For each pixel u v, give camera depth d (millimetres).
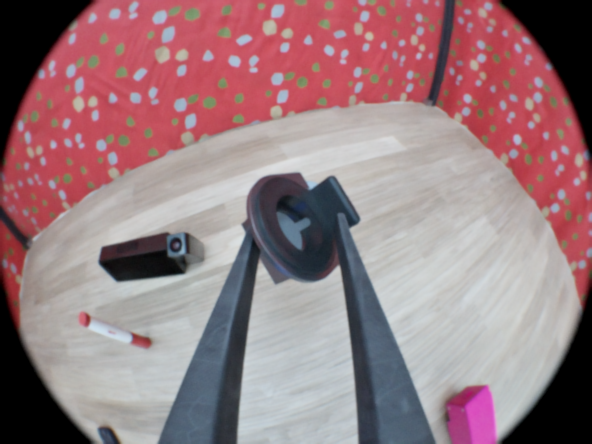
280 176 108
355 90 567
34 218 303
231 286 68
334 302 277
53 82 141
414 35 434
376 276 296
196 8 243
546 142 256
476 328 226
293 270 83
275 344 246
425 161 449
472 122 547
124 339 179
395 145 482
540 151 295
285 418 185
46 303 222
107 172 425
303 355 237
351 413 185
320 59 460
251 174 424
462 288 270
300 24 361
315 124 534
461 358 204
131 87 309
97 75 230
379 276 296
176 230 350
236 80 433
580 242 167
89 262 305
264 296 285
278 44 388
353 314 64
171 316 262
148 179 439
